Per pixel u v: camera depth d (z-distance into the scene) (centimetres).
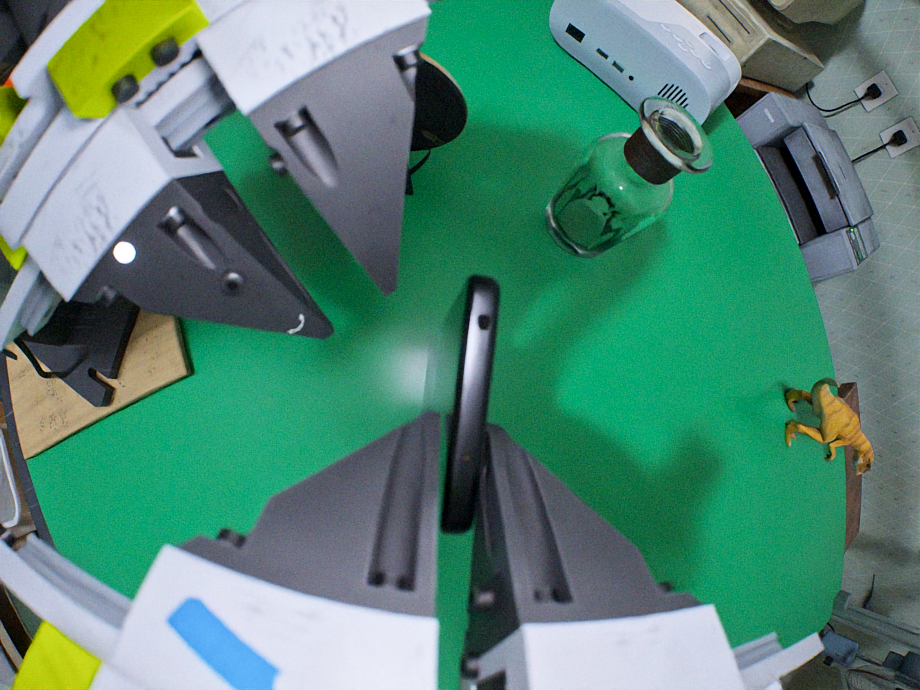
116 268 5.3
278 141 5.8
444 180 25.0
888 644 42.9
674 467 26.1
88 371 16.9
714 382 27.7
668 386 26.6
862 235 44.5
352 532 5.3
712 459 27.0
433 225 24.4
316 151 6.6
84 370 16.7
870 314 61.3
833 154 43.8
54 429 16.2
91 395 16.7
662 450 26.0
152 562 17.8
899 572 48.4
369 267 9.4
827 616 30.7
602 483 24.8
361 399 22.4
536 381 24.6
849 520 56.3
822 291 76.6
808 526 29.7
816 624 29.9
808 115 46.0
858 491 57.9
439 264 24.2
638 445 25.6
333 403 22.0
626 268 27.0
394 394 22.8
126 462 18.4
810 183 48.1
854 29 29.5
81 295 5.1
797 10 27.4
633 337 26.4
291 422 21.4
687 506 26.0
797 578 28.9
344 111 6.0
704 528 26.2
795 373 30.6
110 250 5.0
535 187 26.3
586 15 23.6
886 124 36.4
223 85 5.3
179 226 5.9
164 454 19.2
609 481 24.9
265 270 7.8
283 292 8.5
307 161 6.6
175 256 6.1
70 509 16.4
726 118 33.5
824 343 32.8
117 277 5.5
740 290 29.6
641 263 27.3
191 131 5.5
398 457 7.8
